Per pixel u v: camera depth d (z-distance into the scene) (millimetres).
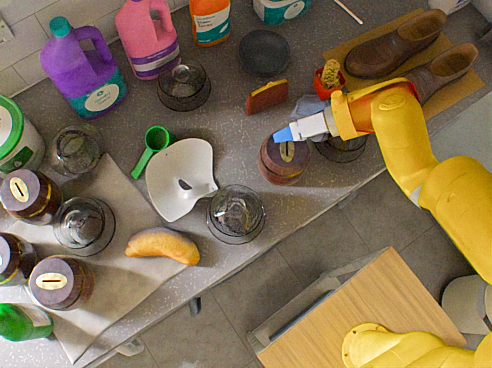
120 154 867
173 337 1601
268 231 834
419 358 548
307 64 962
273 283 1688
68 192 834
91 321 759
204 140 888
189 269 802
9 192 711
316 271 1713
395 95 581
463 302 1501
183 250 774
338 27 1002
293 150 767
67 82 732
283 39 927
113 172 853
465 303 1485
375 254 1031
